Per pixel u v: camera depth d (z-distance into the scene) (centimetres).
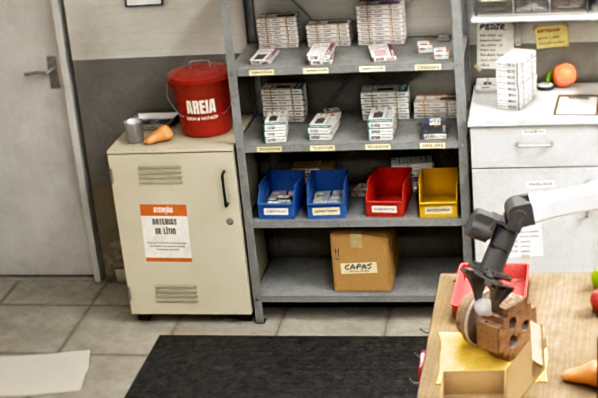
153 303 556.9
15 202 604.5
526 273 360.3
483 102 518.2
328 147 518.5
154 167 531.4
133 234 545.7
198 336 546.8
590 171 499.8
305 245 581.3
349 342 530.9
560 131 495.7
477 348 333.4
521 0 522.3
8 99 584.7
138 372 522.4
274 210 535.4
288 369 514.2
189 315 566.5
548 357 325.9
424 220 523.8
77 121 578.8
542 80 534.6
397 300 539.5
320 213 531.9
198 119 533.5
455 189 542.9
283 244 583.0
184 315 566.8
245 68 512.1
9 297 598.4
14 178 599.7
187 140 536.3
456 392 312.7
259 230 567.9
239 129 521.6
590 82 531.4
